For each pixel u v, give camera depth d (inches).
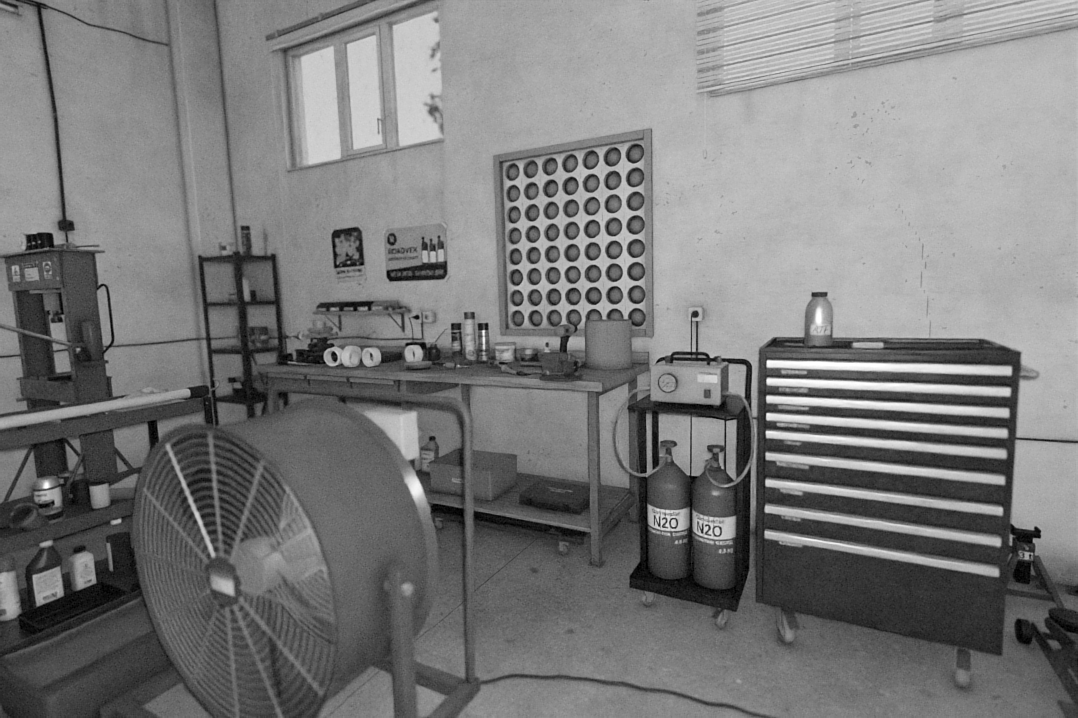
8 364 132.83
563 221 124.50
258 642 65.35
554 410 129.58
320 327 137.90
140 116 156.50
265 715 56.09
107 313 150.59
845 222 97.88
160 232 161.85
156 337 161.59
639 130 112.63
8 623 78.63
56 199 140.19
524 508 110.39
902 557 66.23
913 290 94.30
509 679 71.03
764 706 65.11
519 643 78.32
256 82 164.73
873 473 67.52
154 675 71.50
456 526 119.04
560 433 129.51
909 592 67.12
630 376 106.43
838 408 68.53
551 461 131.49
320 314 153.26
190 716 66.33
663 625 81.50
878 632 78.31
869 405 66.10
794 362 69.43
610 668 72.53
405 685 51.92
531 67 122.74
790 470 71.94
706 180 108.06
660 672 71.47
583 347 124.32
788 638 74.95
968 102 88.15
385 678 71.94
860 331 98.65
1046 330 86.76
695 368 79.42
